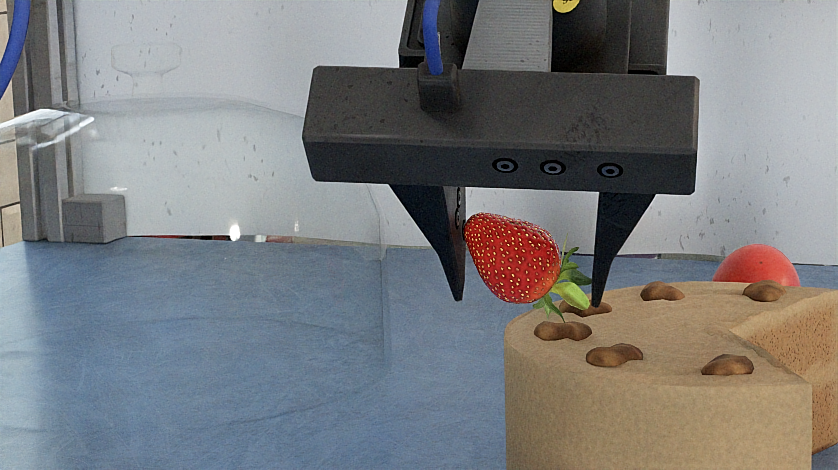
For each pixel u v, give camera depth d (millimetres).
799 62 1309
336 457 890
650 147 555
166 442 924
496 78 574
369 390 1013
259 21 1481
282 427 945
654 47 690
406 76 578
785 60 1313
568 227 1398
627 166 563
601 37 657
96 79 1516
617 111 563
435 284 1295
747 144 1340
